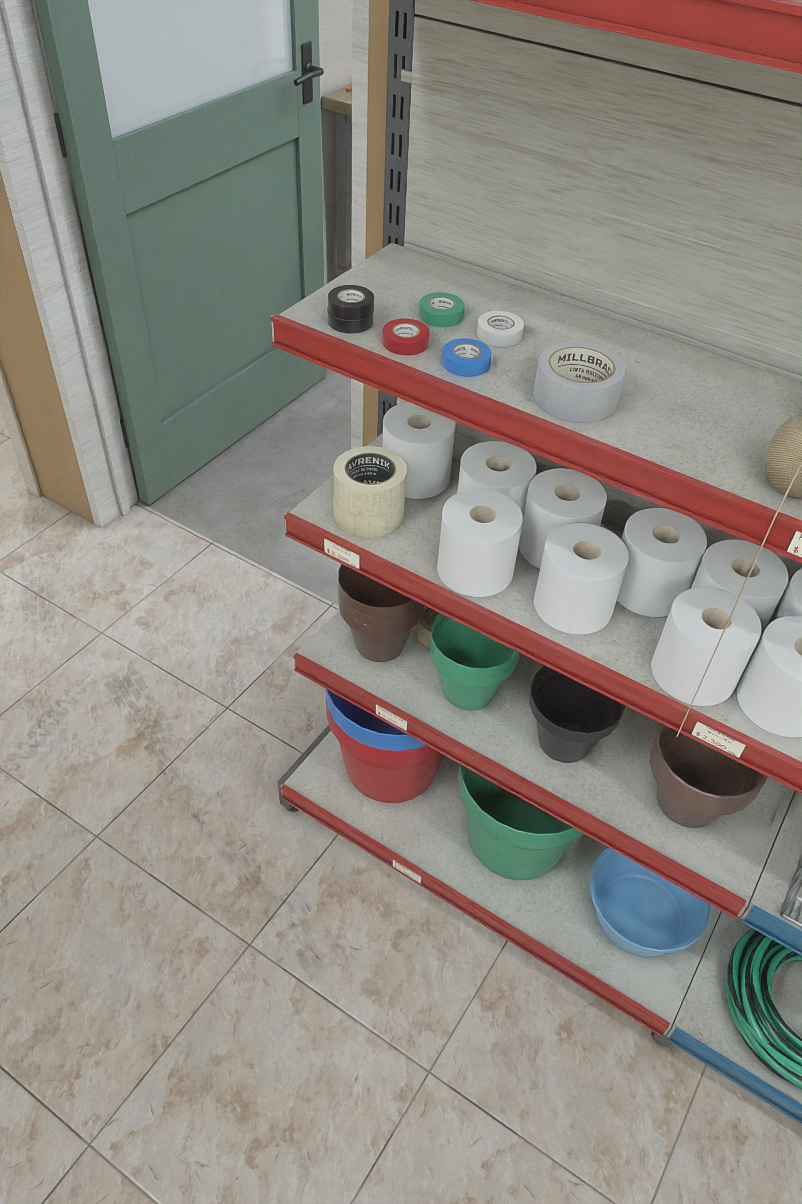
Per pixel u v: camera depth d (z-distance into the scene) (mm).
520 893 1822
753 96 1025
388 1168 1588
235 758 2156
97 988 1775
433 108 1243
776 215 1086
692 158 1099
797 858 1492
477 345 1176
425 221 1356
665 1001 1688
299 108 2570
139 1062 1687
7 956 1809
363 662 1737
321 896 1928
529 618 1355
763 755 1210
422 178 1316
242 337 2814
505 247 1309
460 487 1438
